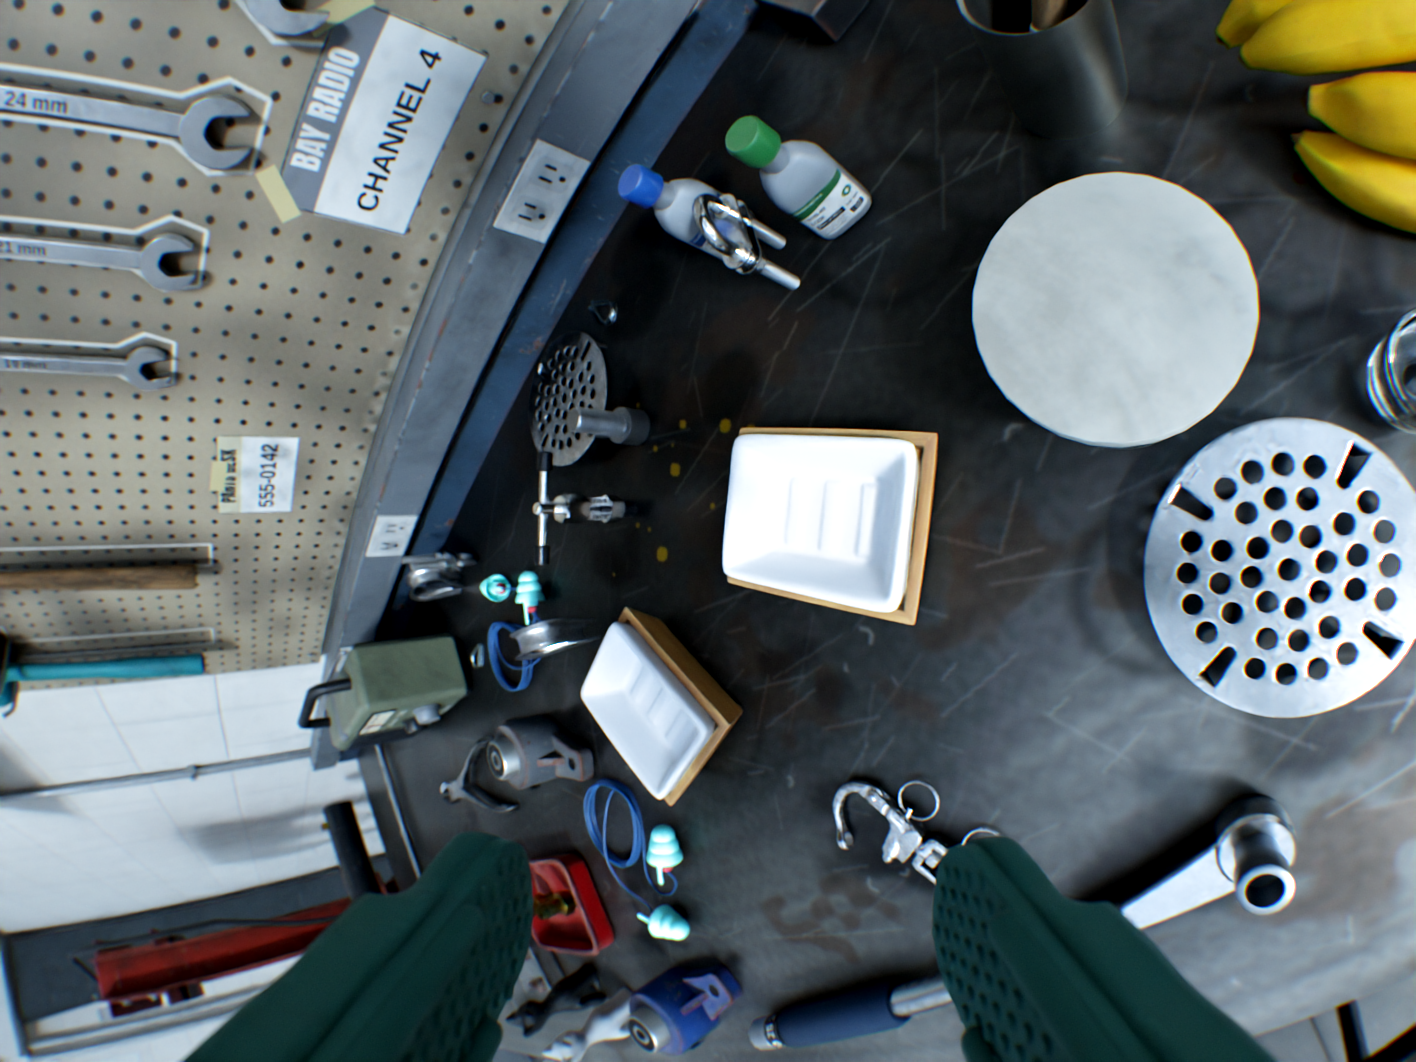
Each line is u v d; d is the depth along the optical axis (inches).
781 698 14.36
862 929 12.38
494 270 17.31
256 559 23.32
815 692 13.64
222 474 18.73
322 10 9.26
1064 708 9.49
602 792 19.99
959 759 10.99
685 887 16.96
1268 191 6.28
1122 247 6.32
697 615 16.45
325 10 9.30
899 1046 11.25
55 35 5.93
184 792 40.18
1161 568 7.76
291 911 88.40
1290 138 5.76
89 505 15.80
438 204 15.46
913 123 11.17
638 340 18.15
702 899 16.41
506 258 17.16
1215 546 7.60
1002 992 2.13
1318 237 5.80
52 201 8.60
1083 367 6.92
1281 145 5.91
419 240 16.14
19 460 12.67
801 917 13.72
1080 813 9.07
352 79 11.10
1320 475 6.25
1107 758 8.81
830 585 11.37
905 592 10.60
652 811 18.02
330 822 48.50
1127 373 6.48
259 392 17.15
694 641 16.54
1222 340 5.50
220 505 19.79
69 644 19.72
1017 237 7.41
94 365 12.24
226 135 10.41
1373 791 5.20
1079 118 8.07
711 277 15.86
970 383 10.85
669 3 12.21
